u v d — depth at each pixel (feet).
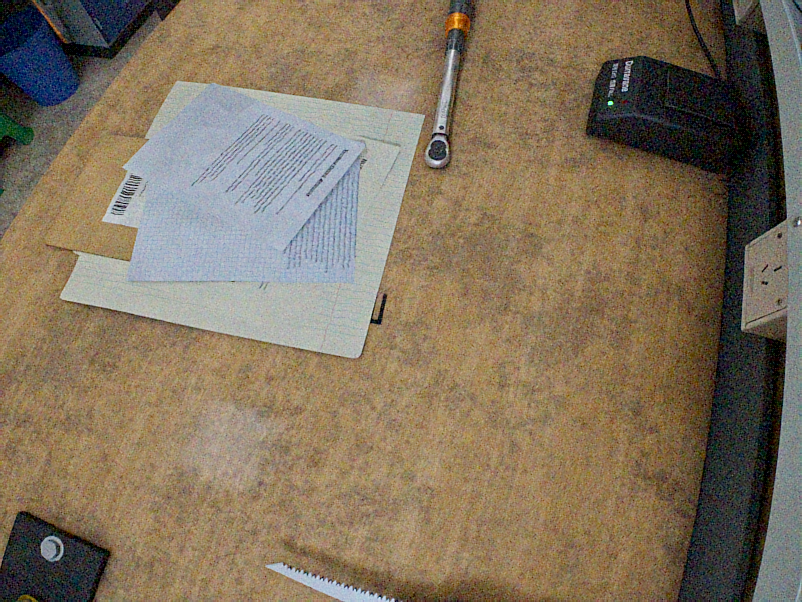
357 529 1.123
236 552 1.096
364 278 1.352
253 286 1.337
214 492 1.145
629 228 1.430
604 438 1.209
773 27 0.858
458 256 1.385
